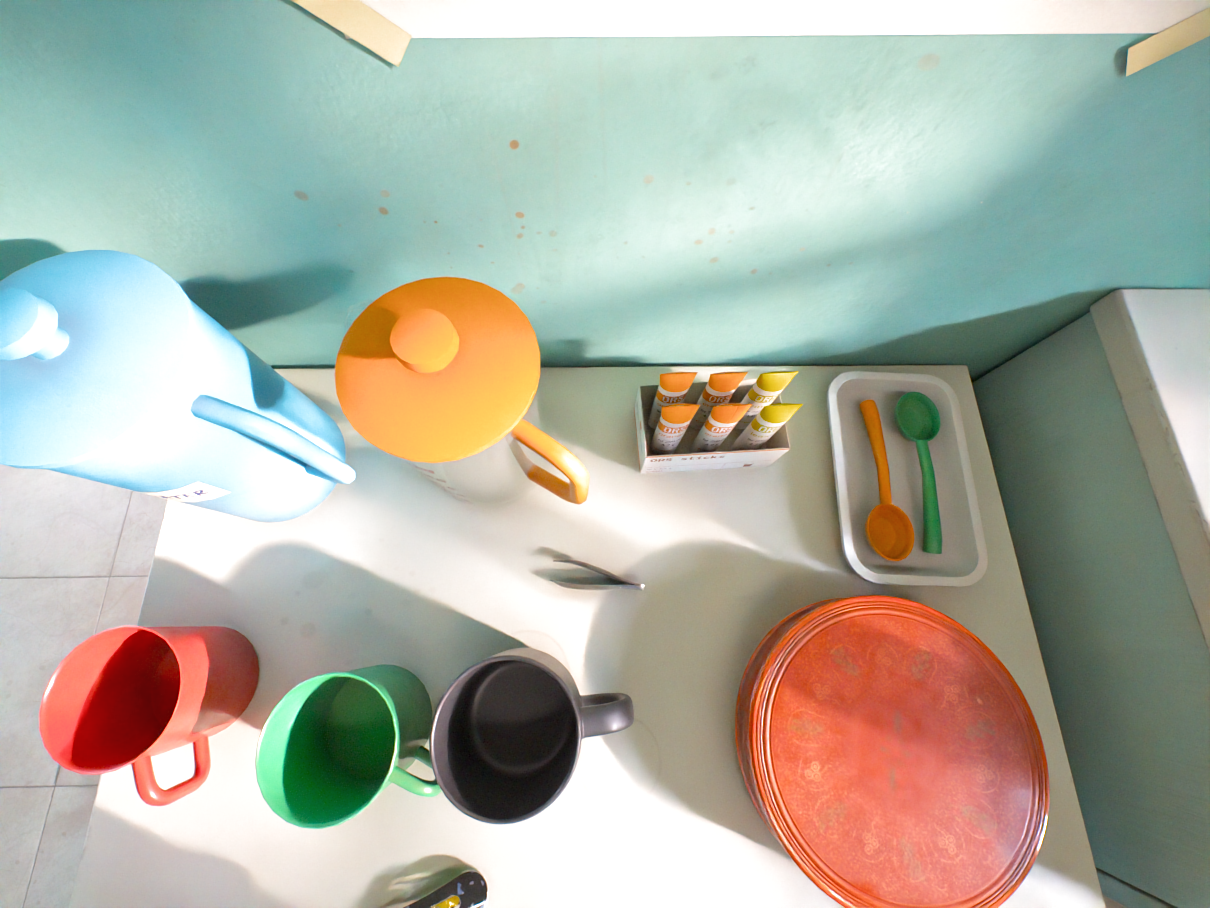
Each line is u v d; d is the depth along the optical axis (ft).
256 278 1.180
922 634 1.189
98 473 0.873
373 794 0.992
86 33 0.684
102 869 1.163
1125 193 0.975
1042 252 1.133
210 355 0.917
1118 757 1.271
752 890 1.170
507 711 1.242
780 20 0.678
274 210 0.985
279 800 0.995
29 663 3.511
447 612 1.341
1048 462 1.457
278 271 1.158
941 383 1.489
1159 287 1.263
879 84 0.766
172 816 1.196
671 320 1.374
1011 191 0.966
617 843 1.194
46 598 3.639
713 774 1.239
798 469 1.473
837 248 1.111
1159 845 1.182
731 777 1.238
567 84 0.759
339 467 1.110
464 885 1.142
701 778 1.236
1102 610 1.308
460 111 0.797
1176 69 0.751
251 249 1.088
